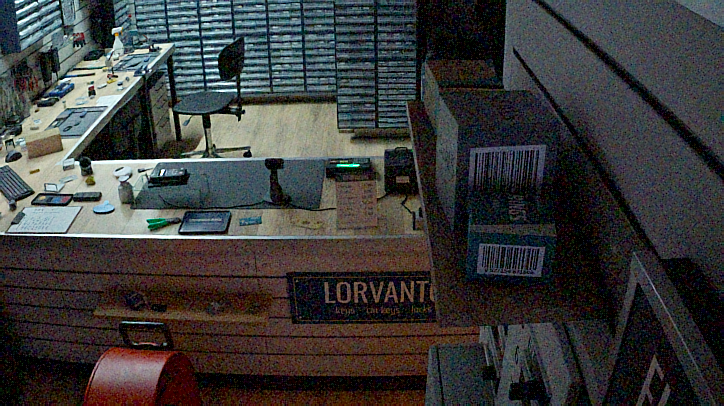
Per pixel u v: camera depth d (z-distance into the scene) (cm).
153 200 264.1
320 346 265.0
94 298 257.0
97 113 360.3
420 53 582.4
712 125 34.6
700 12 34.7
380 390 277.3
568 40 64.2
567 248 59.6
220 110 443.0
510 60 93.3
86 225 246.5
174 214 254.0
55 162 301.6
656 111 43.5
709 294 33.7
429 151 79.6
